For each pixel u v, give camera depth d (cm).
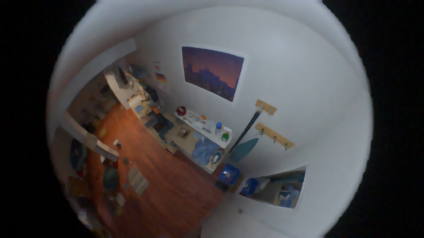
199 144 141.3
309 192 19.5
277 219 24.2
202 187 167.7
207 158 124.5
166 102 167.3
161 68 98.1
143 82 178.6
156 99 175.8
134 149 205.2
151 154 204.0
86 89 142.9
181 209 131.8
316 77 21.4
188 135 151.3
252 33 29.5
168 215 117.2
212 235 56.6
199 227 105.7
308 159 36.9
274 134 62.3
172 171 184.9
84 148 124.7
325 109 24.3
